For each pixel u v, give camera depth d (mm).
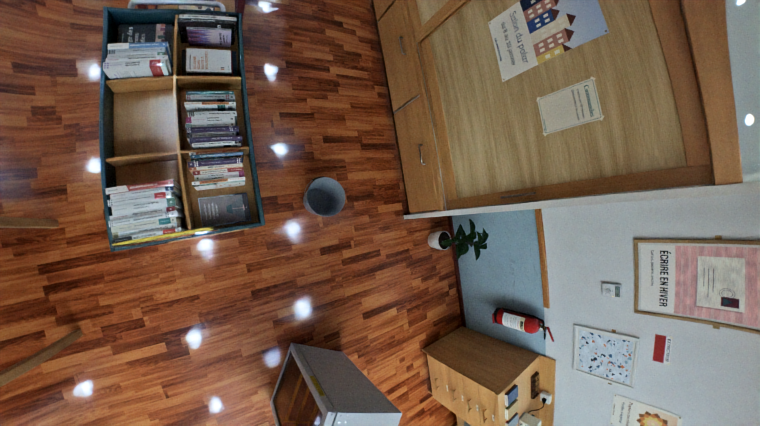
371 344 2099
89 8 1066
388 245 2230
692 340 1043
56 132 1015
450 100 1738
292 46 1816
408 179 2188
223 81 891
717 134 608
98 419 1055
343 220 2010
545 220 1776
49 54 983
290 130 1805
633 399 1321
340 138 2020
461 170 1776
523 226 1938
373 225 2156
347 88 2067
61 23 1005
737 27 827
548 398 1836
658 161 836
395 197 2290
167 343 1332
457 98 1682
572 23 980
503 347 2164
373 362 2102
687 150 731
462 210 1720
